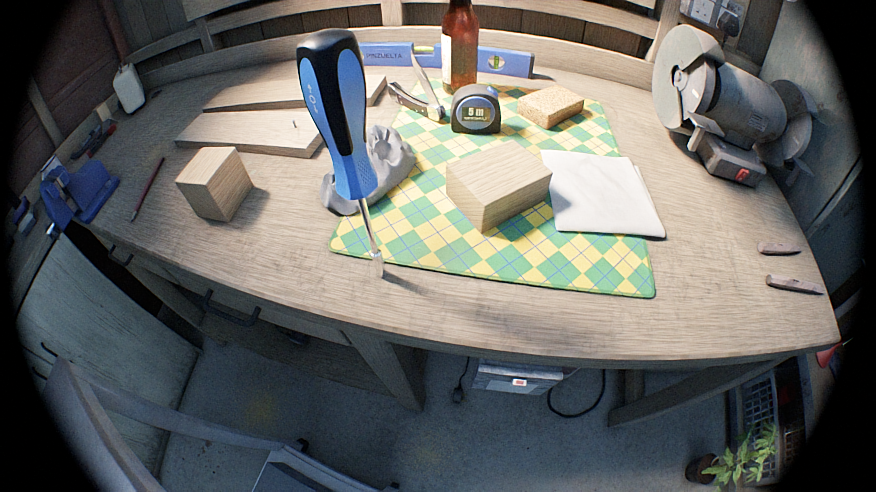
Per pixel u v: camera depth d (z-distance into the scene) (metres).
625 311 0.275
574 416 0.923
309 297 0.297
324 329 0.409
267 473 0.571
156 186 0.425
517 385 0.298
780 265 0.283
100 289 0.570
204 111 0.563
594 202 0.359
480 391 1.025
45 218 0.399
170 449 0.761
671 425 0.832
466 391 1.028
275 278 0.310
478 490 0.789
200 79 0.759
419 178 0.395
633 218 0.337
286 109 0.542
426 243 0.332
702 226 0.339
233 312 1.004
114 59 0.712
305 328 0.433
